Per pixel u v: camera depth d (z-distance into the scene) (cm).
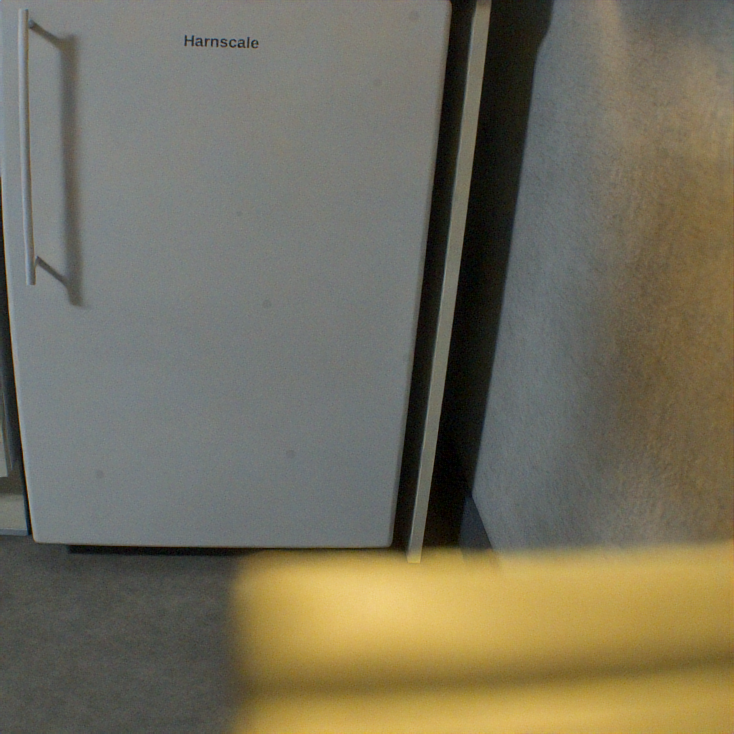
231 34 103.9
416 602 14.2
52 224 111.5
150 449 127.6
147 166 109.8
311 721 11.8
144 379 122.7
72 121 106.0
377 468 133.5
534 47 117.6
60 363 120.1
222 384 124.5
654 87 82.4
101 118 106.4
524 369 121.9
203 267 116.7
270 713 11.9
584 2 99.3
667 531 79.4
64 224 111.7
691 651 13.5
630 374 88.5
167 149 109.2
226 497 132.7
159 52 103.8
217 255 116.2
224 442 128.5
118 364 121.2
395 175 114.3
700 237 74.3
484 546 134.9
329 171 113.1
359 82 108.5
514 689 12.8
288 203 114.3
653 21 81.9
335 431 129.9
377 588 14.4
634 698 12.5
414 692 12.6
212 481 131.2
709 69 71.7
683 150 77.0
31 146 106.7
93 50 102.5
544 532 112.2
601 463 95.2
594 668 13.1
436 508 159.1
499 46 134.0
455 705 12.3
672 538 78.4
